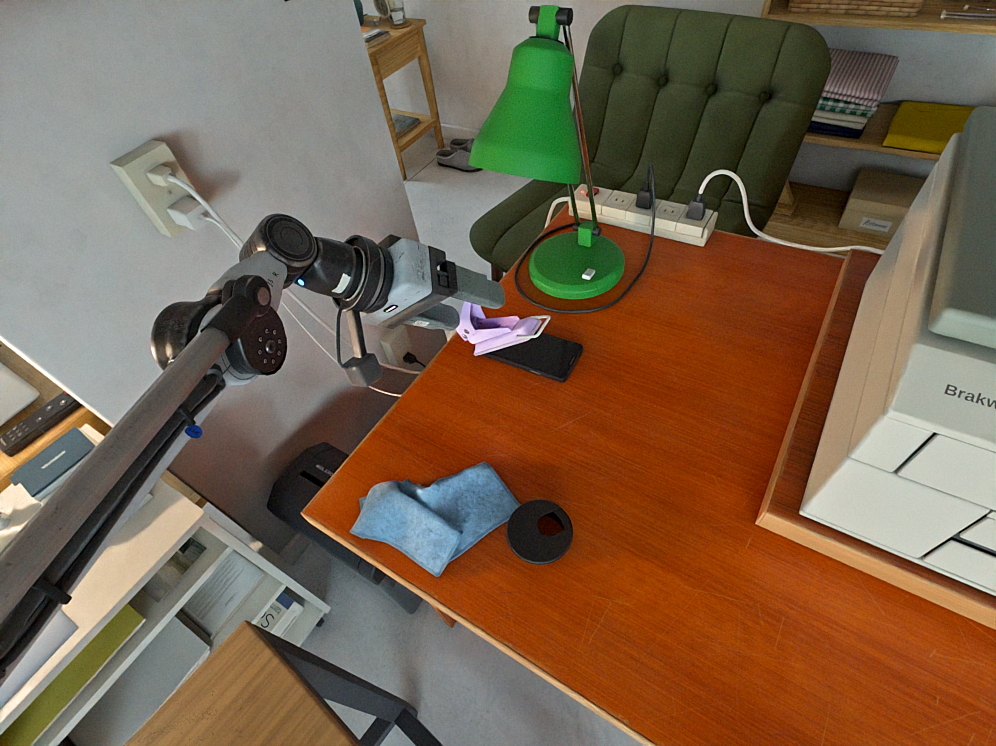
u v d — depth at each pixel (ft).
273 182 3.070
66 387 2.522
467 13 7.365
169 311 1.103
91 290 2.460
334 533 2.017
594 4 6.410
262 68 2.773
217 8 2.486
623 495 1.970
